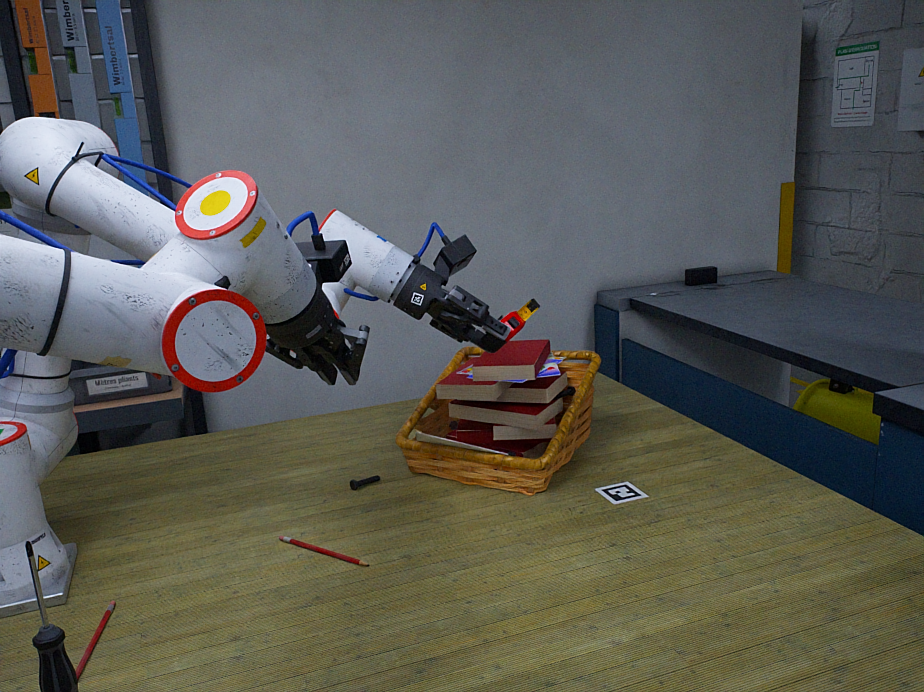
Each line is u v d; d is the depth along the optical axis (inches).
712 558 42.48
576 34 87.29
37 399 44.73
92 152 39.86
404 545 45.72
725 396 73.88
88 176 37.94
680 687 32.88
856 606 37.61
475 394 52.89
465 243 46.06
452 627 37.80
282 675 35.06
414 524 48.15
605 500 49.83
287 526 48.83
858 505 47.32
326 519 49.45
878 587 39.02
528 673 34.27
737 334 72.70
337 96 80.80
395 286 44.49
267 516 50.31
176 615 40.09
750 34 94.07
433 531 47.15
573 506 49.28
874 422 109.30
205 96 76.91
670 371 82.38
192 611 40.36
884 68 157.48
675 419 62.86
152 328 22.44
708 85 93.86
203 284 24.07
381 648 36.53
